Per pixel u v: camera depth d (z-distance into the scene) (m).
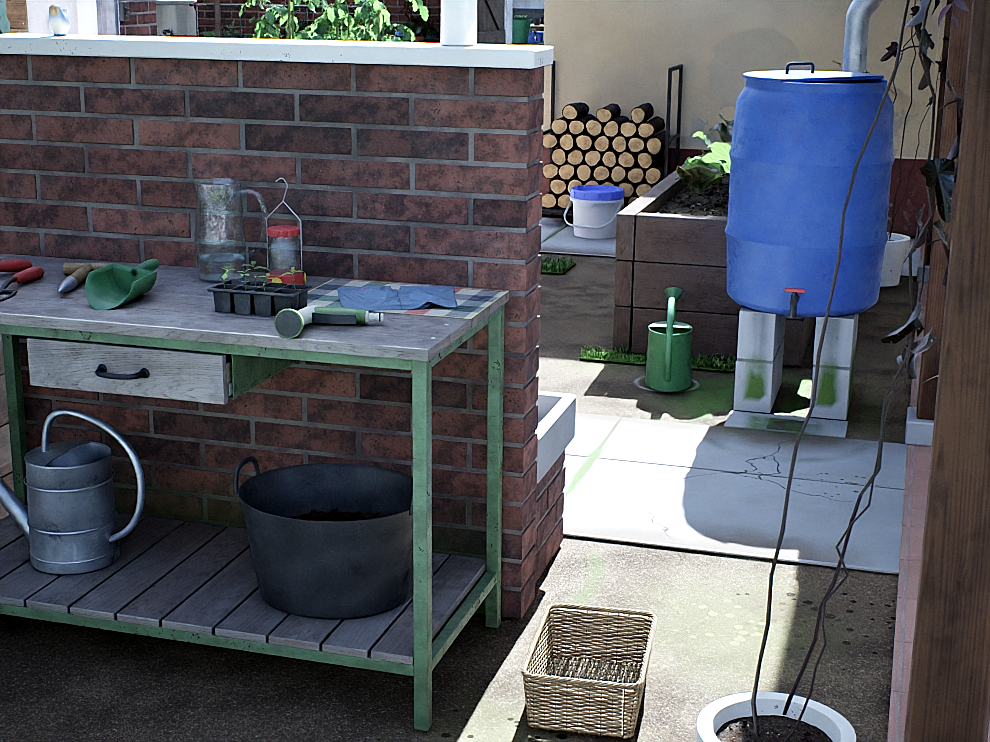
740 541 3.925
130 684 3.136
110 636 3.360
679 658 3.282
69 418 3.660
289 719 2.998
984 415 2.087
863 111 4.732
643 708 3.058
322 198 3.317
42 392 3.665
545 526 3.698
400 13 12.373
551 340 6.084
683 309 5.745
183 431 3.576
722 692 3.129
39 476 3.221
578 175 8.606
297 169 3.321
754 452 4.657
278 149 3.320
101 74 3.398
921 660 2.204
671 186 6.494
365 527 2.982
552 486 3.729
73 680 3.151
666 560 3.827
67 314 2.951
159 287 3.205
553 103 8.897
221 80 3.316
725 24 8.525
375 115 3.232
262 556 3.072
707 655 3.298
